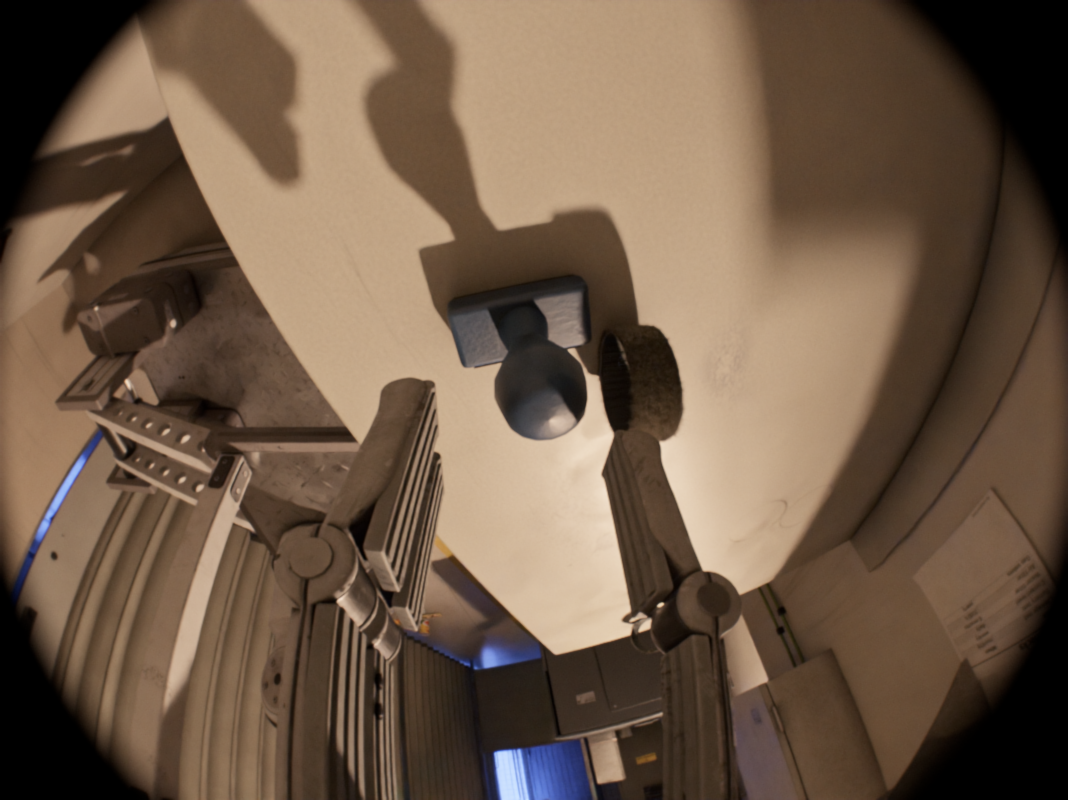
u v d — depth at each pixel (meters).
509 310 0.145
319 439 0.359
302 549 0.054
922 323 0.210
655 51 0.102
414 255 0.142
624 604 0.415
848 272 0.173
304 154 0.108
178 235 0.752
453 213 0.134
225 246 0.733
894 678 0.368
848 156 0.129
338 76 0.093
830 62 0.099
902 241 0.162
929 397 0.280
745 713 0.684
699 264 0.162
